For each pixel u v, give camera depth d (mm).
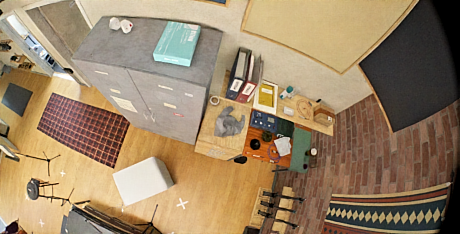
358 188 827
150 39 1015
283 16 690
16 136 2639
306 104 1345
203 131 1801
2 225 1880
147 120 1990
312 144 1739
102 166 2533
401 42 327
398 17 233
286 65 1134
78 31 2072
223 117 1824
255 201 2379
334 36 627
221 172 2533
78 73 2496
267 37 871
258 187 2451
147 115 1756
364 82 839
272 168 2541
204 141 1772
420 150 295
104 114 2804
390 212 403
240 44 1121
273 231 1860
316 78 1104
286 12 659
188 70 937
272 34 835
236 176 2512
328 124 1240
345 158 1107
